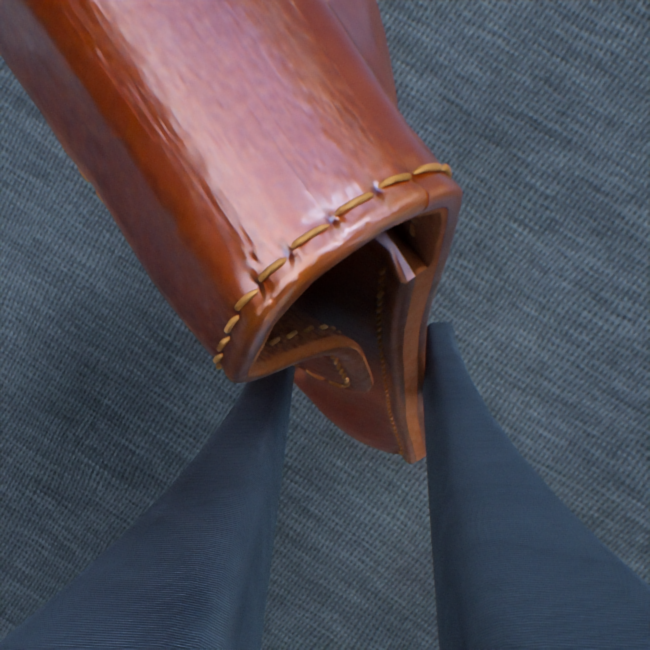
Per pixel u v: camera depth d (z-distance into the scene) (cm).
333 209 7.4
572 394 34.5
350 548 37.5
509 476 12.1
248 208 7.6
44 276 37.9
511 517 11.3
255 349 8.2
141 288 37.1
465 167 33.6
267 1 7.6
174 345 37.3
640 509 34.8
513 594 10.2
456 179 33.8
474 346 34.8
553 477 35.2
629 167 32.6
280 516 37.8
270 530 13.3
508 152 33.2
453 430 13.3
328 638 38.5
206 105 7.6
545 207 33.3
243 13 7.6
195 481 12.6
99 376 38.3
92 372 38.3
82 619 10.3
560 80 32.4
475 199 33.8
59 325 38.2
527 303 34.1
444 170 7.8
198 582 10.7
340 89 7.6
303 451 37.1
